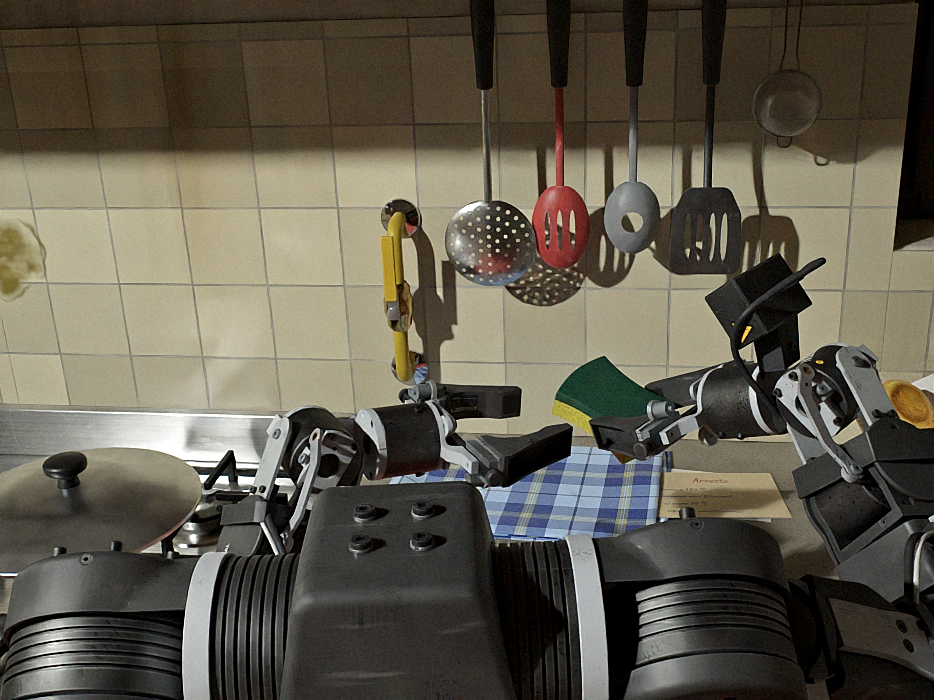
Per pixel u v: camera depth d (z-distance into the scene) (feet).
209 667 1.728
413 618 1.665
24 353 4.862
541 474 4.278
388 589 1.663
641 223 4.235
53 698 1.697
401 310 4.315
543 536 3.848
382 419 2.771
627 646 1.800
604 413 3.037
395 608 1.658
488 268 4.134
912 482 2.326
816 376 2.532
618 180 4.187
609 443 3.004
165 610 1.772
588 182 4.207
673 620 1.757
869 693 1.924
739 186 4.128
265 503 2.516
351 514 1.870
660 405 2.767
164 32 4.235
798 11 3.872
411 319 4.381
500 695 1.722
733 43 3.944
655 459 4.337
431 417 2.816
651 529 1.841
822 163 4.052
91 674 1.721
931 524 2.217
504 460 2.691
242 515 2.573
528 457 2.841
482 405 3.120
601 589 1.769
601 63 4.038
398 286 4.296
